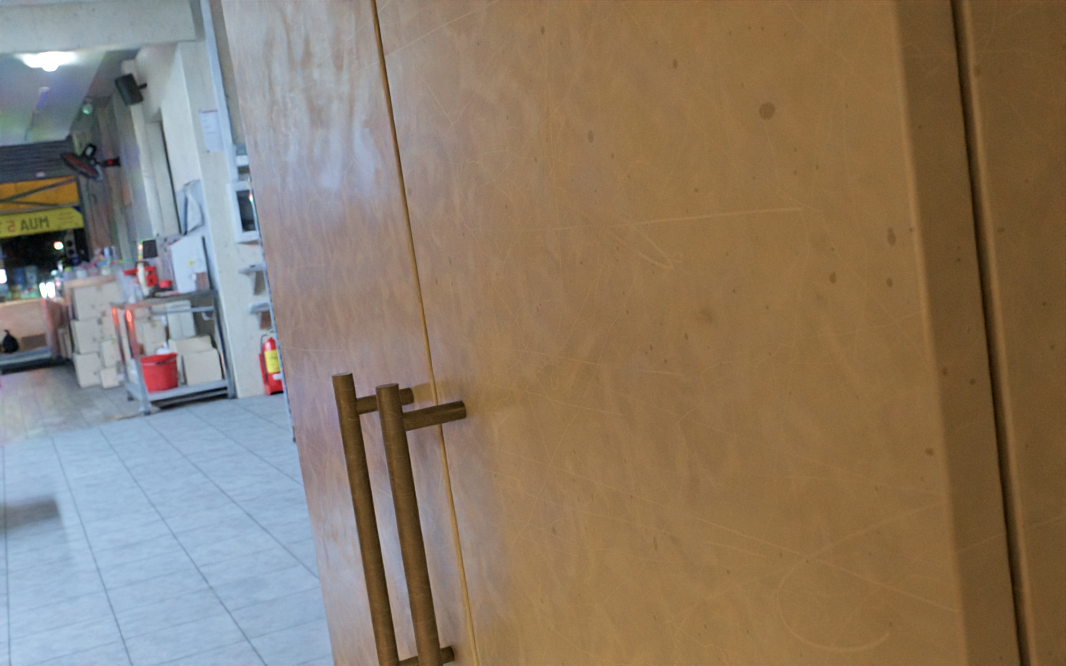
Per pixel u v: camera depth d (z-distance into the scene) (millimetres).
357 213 629
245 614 3407
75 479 6057
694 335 342
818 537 304
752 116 298
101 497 5476
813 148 279
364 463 586
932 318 255
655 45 333
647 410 375
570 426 431
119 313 10940
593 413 411
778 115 289
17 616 3722
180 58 8147
